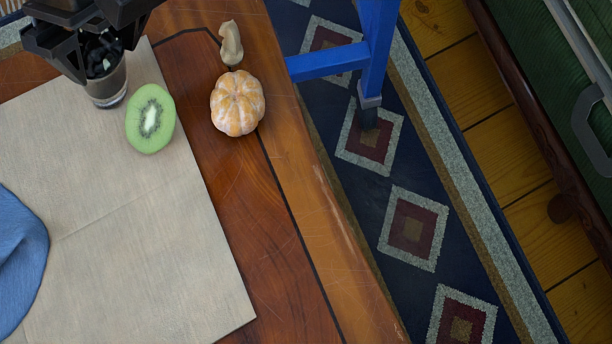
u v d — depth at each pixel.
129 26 0.739
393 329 0.725
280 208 0.765
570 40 1.117
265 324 0.722
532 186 1.372
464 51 1.467
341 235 0.757
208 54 0.824
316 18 1.469
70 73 0.696
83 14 0.660
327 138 1.379
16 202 0.748
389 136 1.386
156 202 0.757
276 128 0.797
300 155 0.787
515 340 1.262
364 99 1.306
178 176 0.768
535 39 1.183
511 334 1.266
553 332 1.270
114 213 0.751
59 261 0.731
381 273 1.293
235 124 0.759
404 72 1.435
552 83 1.181
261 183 0.773
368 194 1.343
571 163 1.206
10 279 0.720
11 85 0.800
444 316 1.271
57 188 0.758
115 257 0.735
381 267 1.297
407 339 0.723
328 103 1.404
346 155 1.368
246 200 0.766
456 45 1.471
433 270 1.299
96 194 0.757
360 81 1.315
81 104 0.792
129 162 0.771
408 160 1.370
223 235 0.748
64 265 0.730
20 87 0.800
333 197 0.770
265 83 0.815
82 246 0.738
